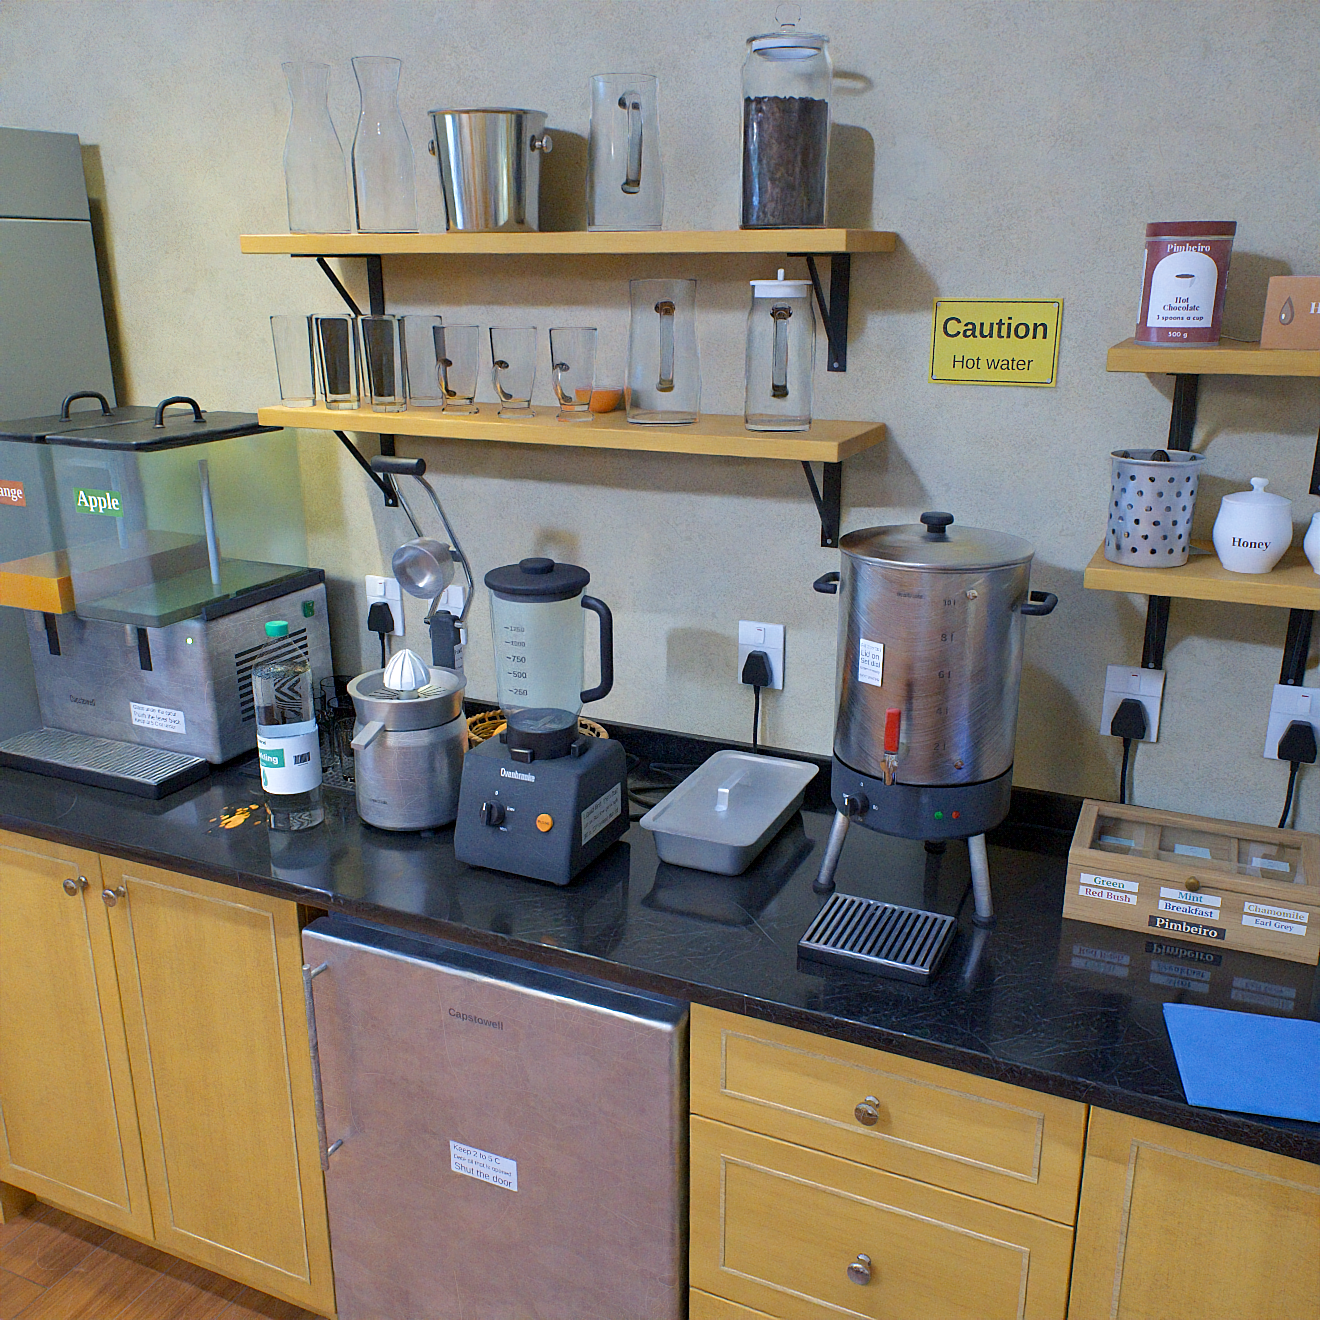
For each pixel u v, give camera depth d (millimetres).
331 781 2114
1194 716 1837
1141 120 1657
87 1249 2348
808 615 2047
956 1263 1528
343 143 2165
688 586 2124
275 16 2152
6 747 2206
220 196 2303
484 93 2031
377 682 1978
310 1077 1930
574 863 1754
